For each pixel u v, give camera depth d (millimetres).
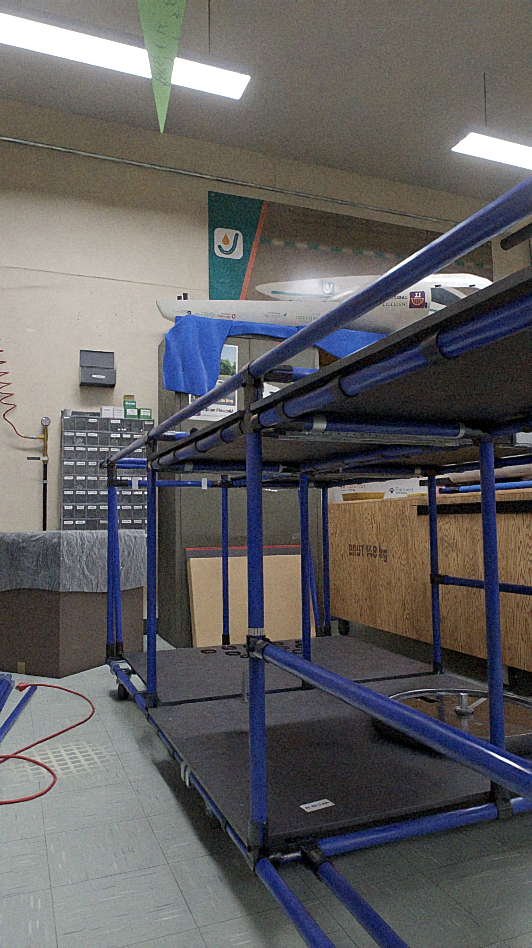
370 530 3537
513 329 548
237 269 4452
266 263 4533
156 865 1324
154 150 4306
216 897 1209
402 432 1197
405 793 1290
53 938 1095
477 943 1068
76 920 1144
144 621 4049
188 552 3634
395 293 727
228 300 4033
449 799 1262
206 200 4415
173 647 3632
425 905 1175
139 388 4152
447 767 1422
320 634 3075
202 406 1434
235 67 3087
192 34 3469
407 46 3577
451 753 603
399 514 3275
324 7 3298
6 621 3095
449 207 5173
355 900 958
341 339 4117
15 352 3892
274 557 3731
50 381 3954
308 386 917
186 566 3620
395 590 3299
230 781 1361
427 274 672
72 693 2676
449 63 3715
